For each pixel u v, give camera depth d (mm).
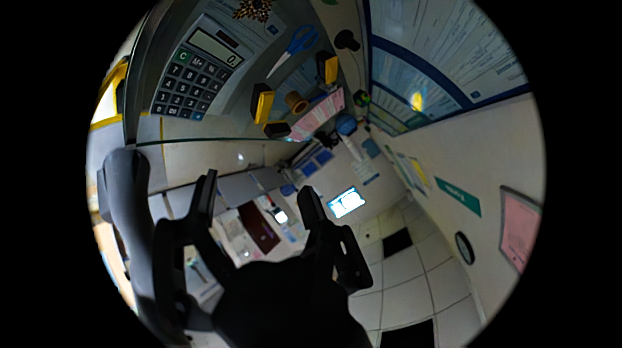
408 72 240
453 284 448
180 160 952
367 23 155
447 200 609
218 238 2819
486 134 128
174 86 81
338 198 3551
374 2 84
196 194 59
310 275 60
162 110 85
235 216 3347
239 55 118
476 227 276
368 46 239
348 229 103
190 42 51
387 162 2996
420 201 1752
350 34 187
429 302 502
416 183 1371
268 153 2604
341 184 3522
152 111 71
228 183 1264
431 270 840
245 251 3208
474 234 297
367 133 2489
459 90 139
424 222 1650
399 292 908
